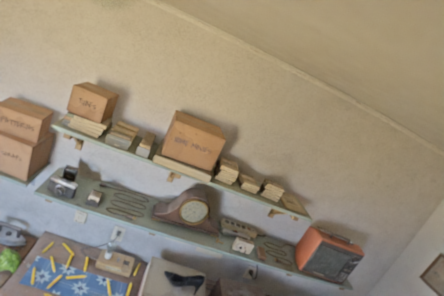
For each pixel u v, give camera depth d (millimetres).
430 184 1932
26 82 1440
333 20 440
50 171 1644
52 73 1438
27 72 1421
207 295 1912
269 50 1338
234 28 1147
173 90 1530
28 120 1312
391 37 374
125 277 1753
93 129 1315
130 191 1700
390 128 1731
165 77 1500
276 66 1529
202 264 2011
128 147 1383
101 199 1511
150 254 1937
